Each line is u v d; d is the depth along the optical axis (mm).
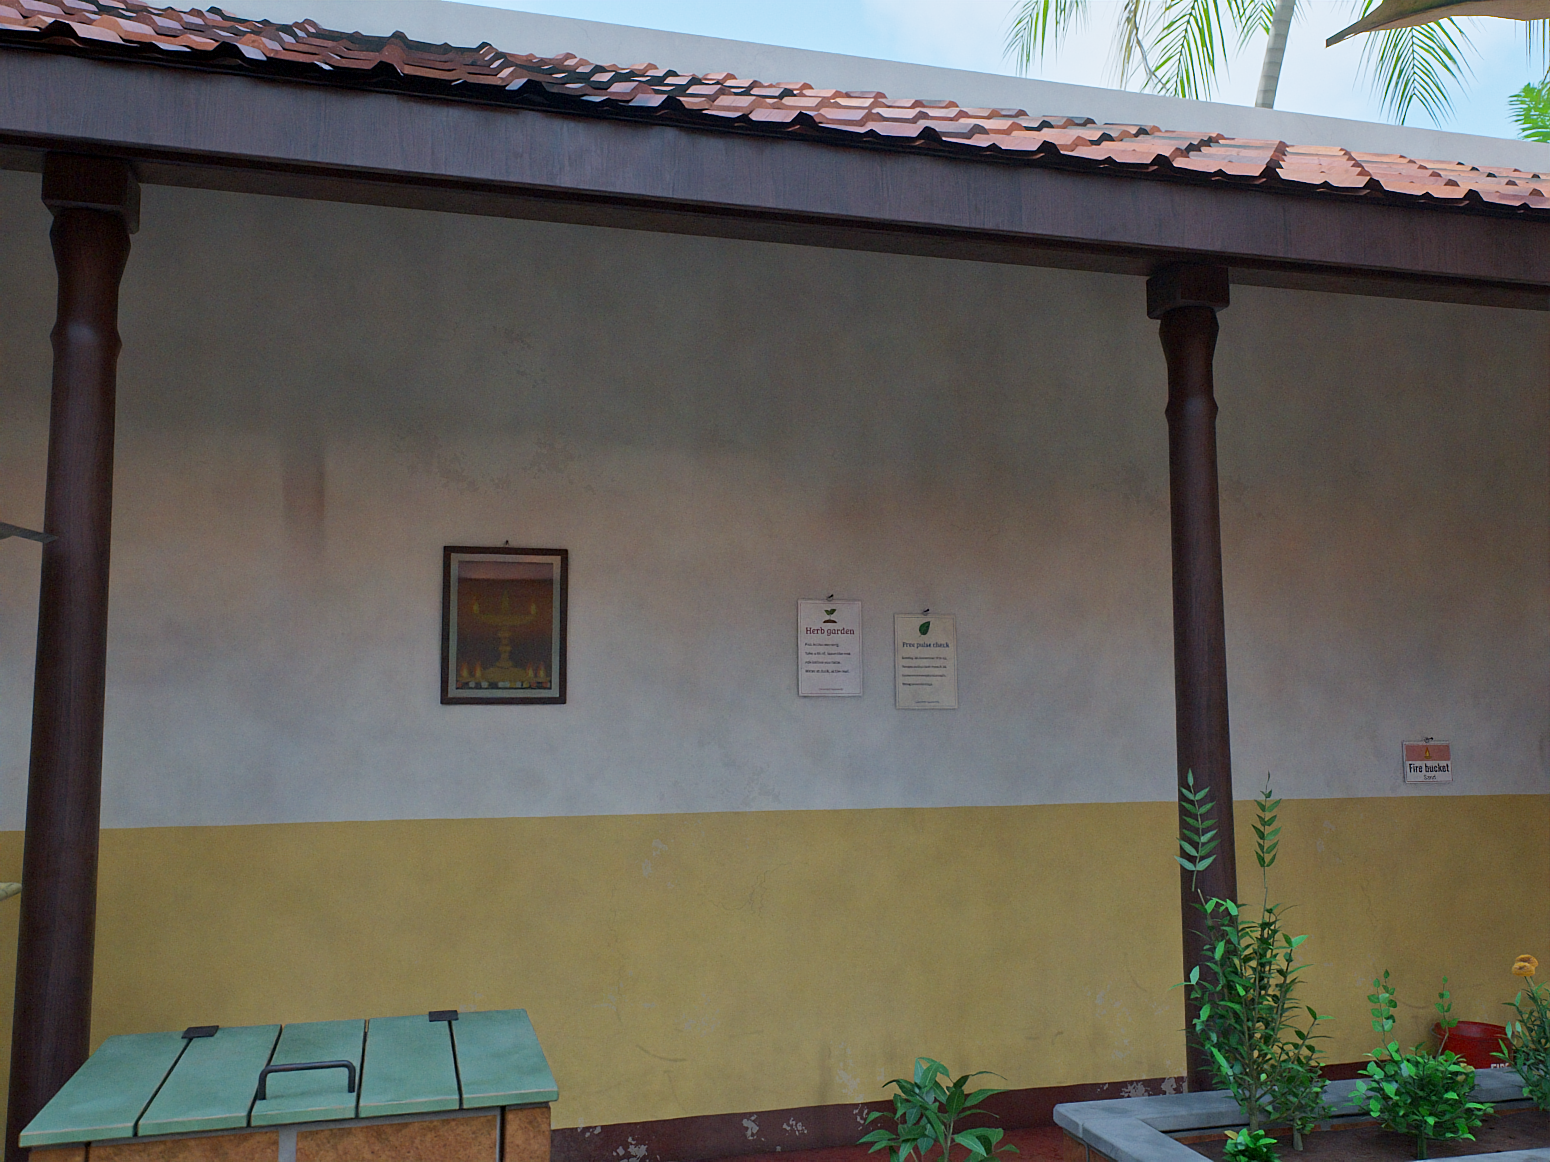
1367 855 4657
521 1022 2363
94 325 2465
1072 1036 4304
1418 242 2731
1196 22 17124
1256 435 4703
